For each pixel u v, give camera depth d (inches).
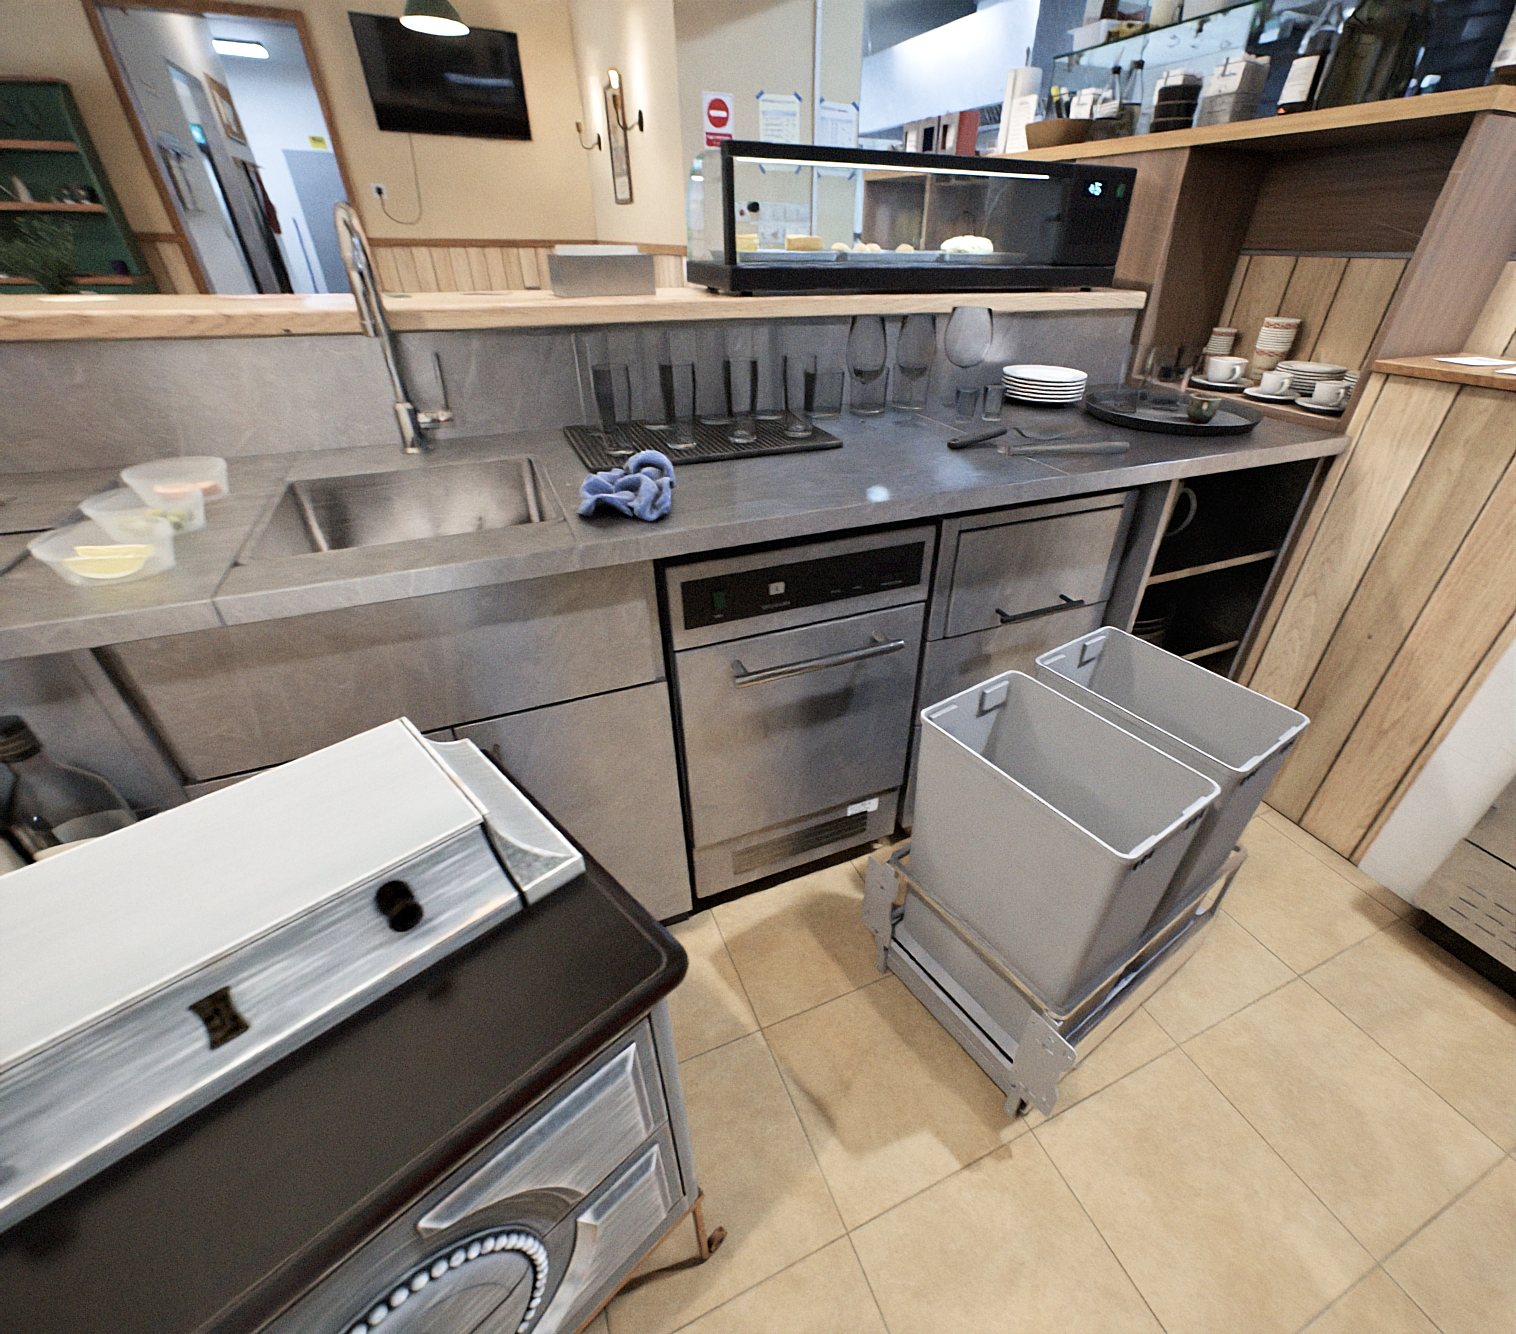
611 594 36.53
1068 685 43.62
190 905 20.11
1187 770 36.49
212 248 193.06
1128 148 66.90
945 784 40.41
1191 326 72.40
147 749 30.87
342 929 20.93
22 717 26.86
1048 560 51.64
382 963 21.05
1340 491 56.60
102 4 152.22
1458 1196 40.58
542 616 35.54
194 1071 18.24
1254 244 68.84
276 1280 15.41
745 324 54.42
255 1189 16.80
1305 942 55.06
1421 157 56.26
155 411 42.41
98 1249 15.79
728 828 51.30
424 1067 19.29
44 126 155.66
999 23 174.98
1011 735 46.29
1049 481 43.72
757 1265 37.23
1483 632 50.14
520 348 48.83
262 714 32.16
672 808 46.09
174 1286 15.26
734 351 55.13
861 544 43.29
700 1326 35.11
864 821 58.31
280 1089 18.74
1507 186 48.75
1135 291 68.07
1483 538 49.03
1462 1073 46.57
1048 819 34.32
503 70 178.98
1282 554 61.27
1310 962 53.53
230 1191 16.76
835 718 50.10
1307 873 61.11
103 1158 16.95
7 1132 16.45
